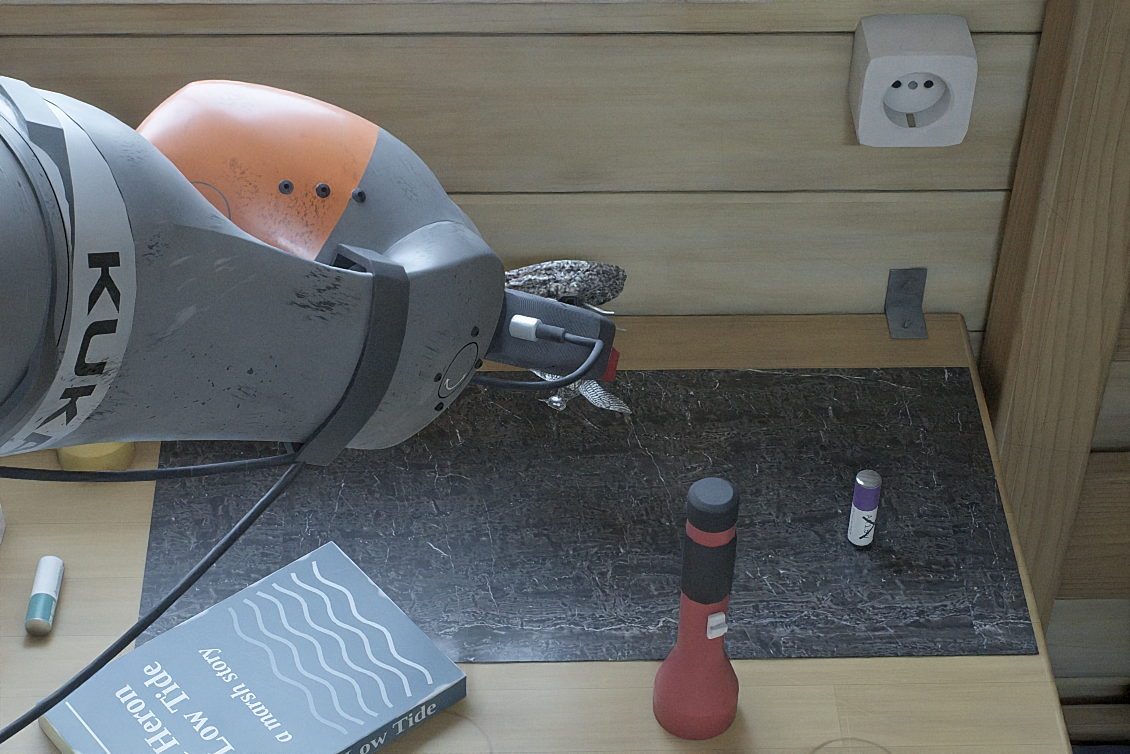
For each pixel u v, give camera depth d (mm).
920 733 1254
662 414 1432
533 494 1379
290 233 950
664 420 1428
